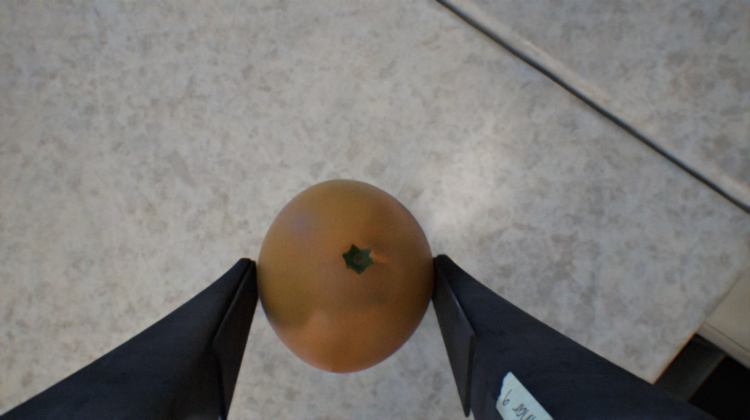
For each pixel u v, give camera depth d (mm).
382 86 245
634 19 230
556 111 234
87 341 263
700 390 845
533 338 97
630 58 230
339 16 248
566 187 232
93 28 266
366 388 243
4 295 270
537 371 86
